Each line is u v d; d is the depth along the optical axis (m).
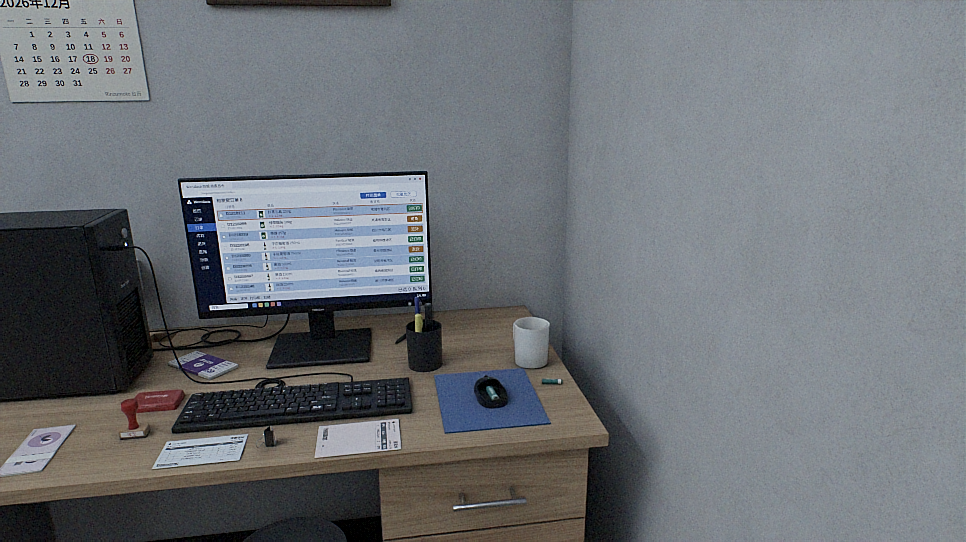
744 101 0.859
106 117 1.491
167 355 1.489
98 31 1.432
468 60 1.581
